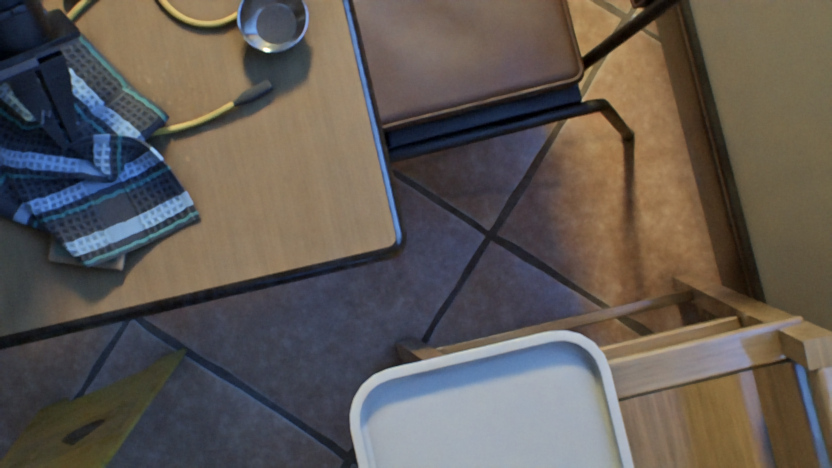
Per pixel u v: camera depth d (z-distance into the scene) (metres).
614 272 1.788
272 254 1.068
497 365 1.066
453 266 1.788
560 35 1.344
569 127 1.807
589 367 1.066
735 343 1.076
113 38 1.085
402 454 1.059
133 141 1.032
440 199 1.799
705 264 1.789
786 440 1.122
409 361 1.626
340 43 1.085
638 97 1.811
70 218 1.044
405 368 1.049
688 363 1.075
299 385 1.772
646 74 1.814
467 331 1.779
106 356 1.777
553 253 1.790
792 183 1.430
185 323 1.780
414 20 1.347
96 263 1.044
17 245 1.068
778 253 1.542
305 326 1.780
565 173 1.801
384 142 1.085
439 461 1.058
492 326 1.780
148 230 1.064
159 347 1.777
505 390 1.064
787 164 1.432
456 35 1.343
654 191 1.799
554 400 1.063
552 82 1.344
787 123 1.400
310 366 1.774
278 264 1.067
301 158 1.076
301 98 1.081
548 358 1.066
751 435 1.232
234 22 1.087
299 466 1.761
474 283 1.786
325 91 1.081
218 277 1.066
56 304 1.064
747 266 1.650
